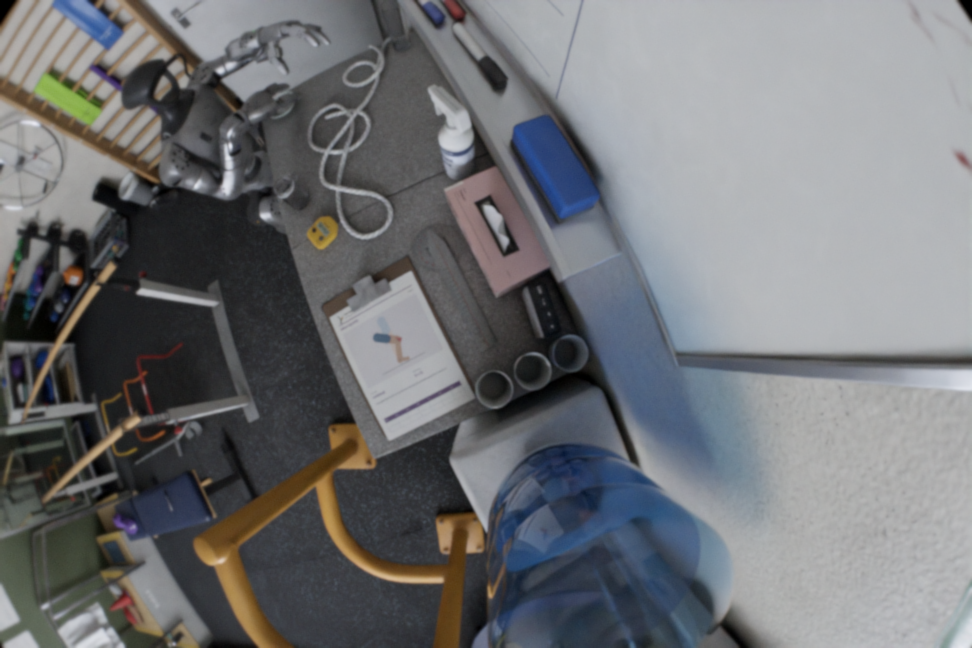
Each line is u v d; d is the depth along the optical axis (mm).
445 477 1576
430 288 703
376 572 1162
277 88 619
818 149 91
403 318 697
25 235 742
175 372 1587
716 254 205
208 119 551
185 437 1573
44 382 1180
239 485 1516
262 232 1618
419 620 1541
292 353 1595
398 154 714
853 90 56
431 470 1577
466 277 704
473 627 1540
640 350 437
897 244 68
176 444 1508
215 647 1478
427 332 696
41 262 1073
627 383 537
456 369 693
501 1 270
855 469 124
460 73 330
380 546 1559
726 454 299
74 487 1042
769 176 130
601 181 316
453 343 699
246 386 1581
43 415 948
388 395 691
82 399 1562
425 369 693
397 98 720
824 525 155
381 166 713
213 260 1612
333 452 1323
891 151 53
